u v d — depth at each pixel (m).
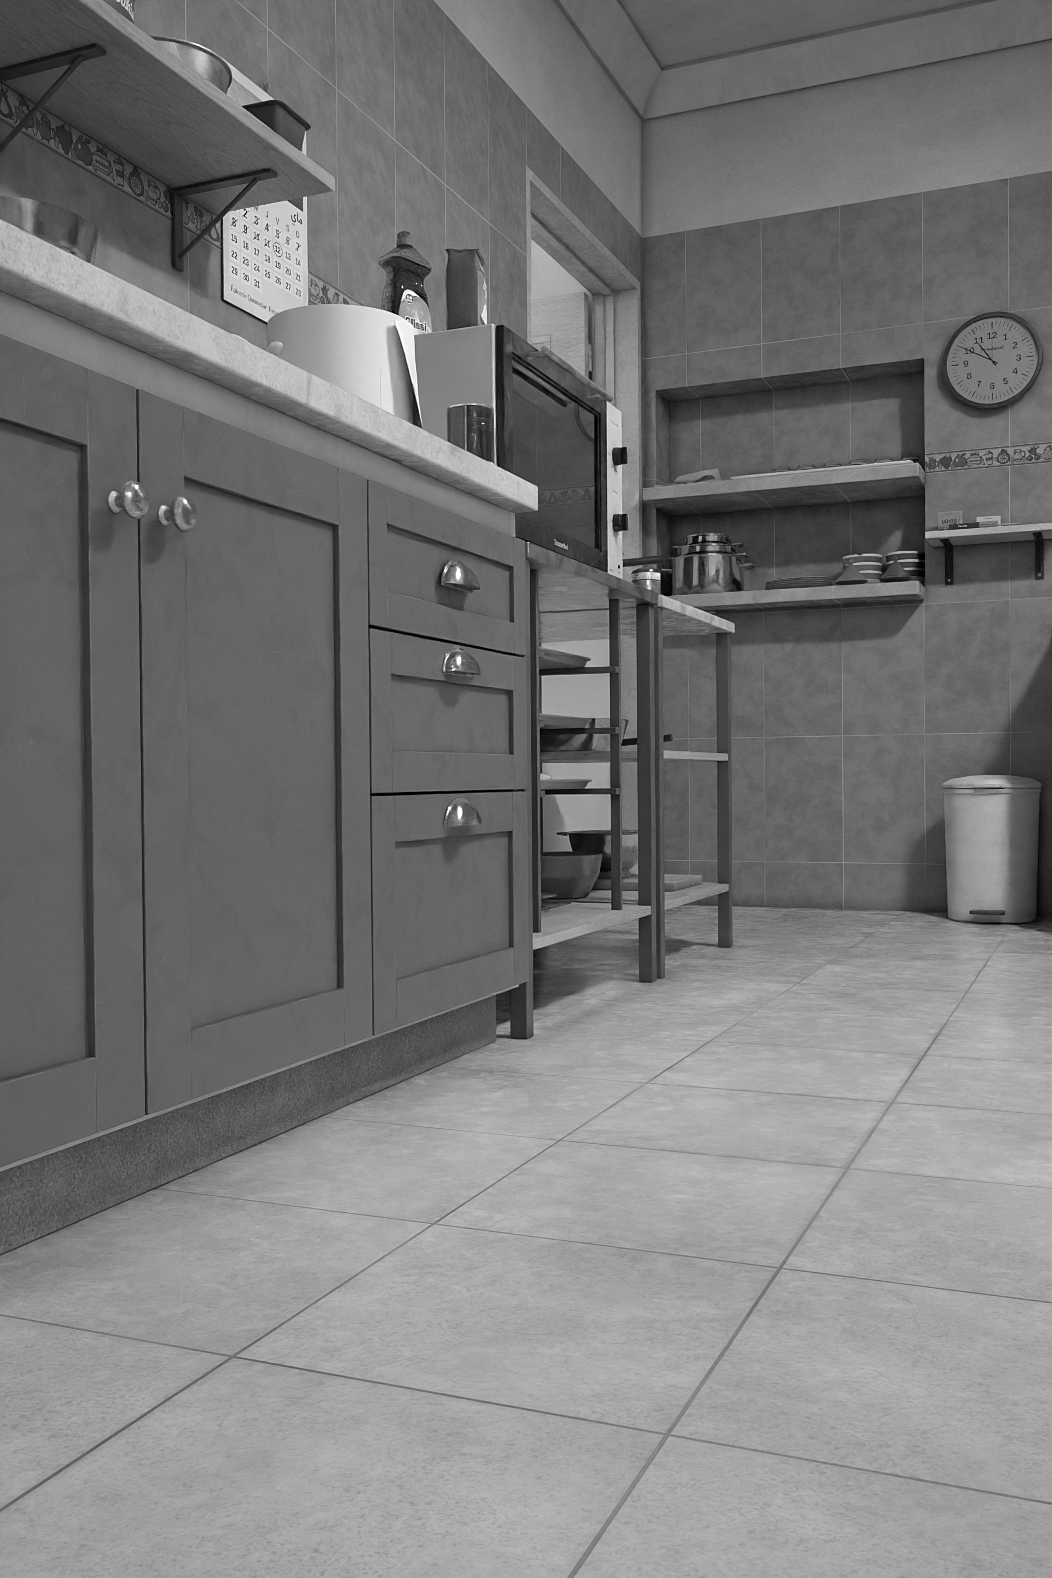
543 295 4.810
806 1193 1.422
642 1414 0.931
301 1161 1.557
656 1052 2.158
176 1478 0.851
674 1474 0.851
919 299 4.330
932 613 4.331
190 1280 1.189
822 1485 0.836
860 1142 1.618
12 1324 1.095
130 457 1.331
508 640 2.161
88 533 1.278
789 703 4.506
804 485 4.327
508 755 2.160
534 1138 1.648
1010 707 4.247
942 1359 1.015
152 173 2.273
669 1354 1.028
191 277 2.383
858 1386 0.971
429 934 1.927
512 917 2.178
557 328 4.665
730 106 4.549
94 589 1.284
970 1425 0.912
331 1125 1.719
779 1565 0.752
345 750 1.702
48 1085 1.227
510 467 2.340
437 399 2.360
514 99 3.672
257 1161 1.559
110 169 2.191
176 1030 1.394
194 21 2.393
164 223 2.316
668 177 4.633
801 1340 1.051
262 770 1.550
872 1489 0.831
